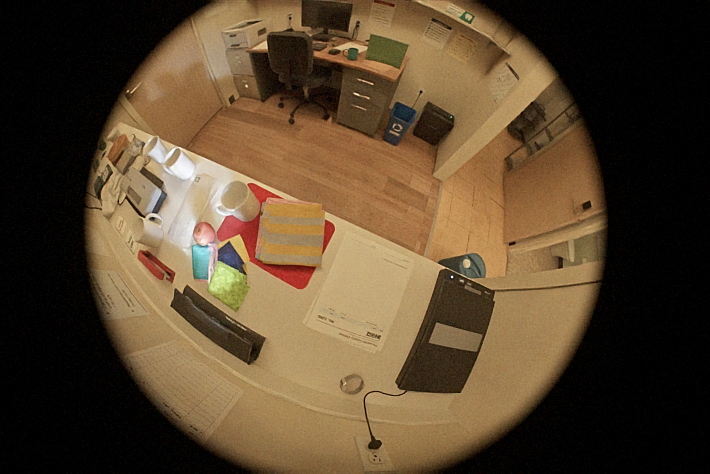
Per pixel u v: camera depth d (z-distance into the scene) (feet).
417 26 2.866
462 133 4.209
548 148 3.666
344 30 3.312
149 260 1.128
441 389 1.173
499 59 2.396
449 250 4.961
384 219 4.936
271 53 3.073
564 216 2.755
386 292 1.529
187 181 1.553
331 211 4.802
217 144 4.937
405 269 1.605
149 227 1.141
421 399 1.255
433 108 4.828
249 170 4.821
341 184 5.052
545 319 0.835
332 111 5.839
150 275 1.211
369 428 0.812
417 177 5.485
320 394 1.159
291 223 1.543
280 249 1.469
